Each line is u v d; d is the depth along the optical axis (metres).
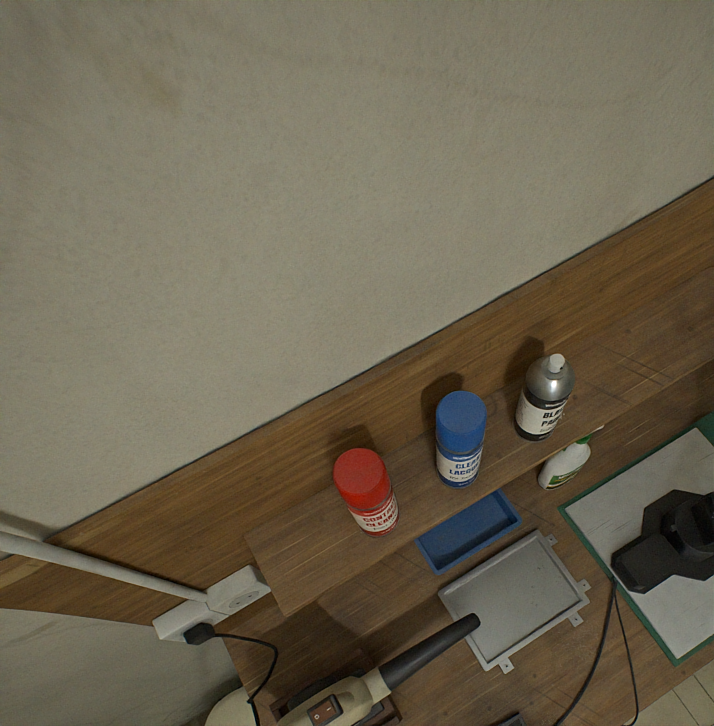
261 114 0.336
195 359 0.471
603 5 0.421
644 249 0.731
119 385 0.450
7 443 0.442
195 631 0.878
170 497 0.597
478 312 0.647
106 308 0.386
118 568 0.637
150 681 1.215
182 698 1.529
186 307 0.421
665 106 0.546
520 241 0.590
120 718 1.339
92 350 0.408
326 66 0.336
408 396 0.703
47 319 0.372
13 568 0.555
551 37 0.411
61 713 1.066
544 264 0.657
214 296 0.427
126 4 0.283
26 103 0.291
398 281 0.532
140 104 0.305
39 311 0.365
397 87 0.369
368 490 0.597
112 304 0.386
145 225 0.353
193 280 0.404
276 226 0.404
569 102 0.467
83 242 0.343
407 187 0.442
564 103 0.464
